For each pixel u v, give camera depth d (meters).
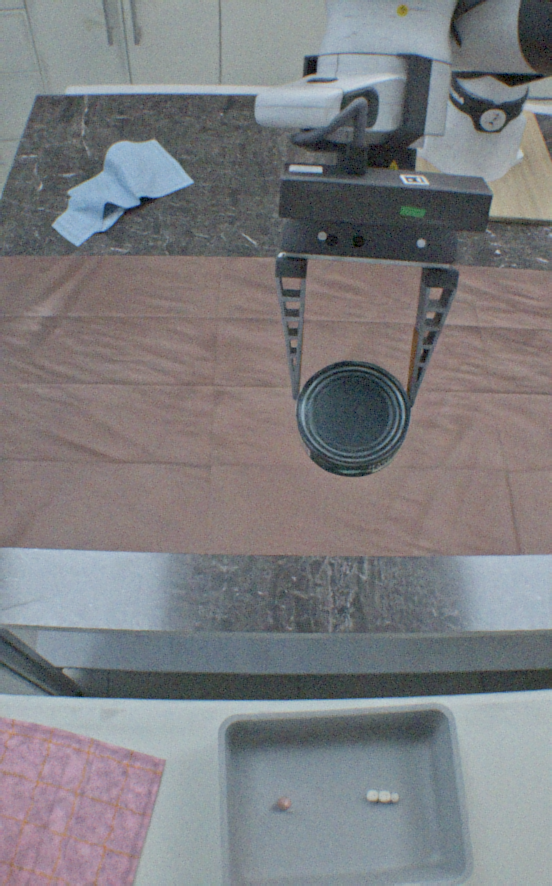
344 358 0.887
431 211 0.396
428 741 0.592
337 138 0.441
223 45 1.491
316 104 0.375
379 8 0.384
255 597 0.733
